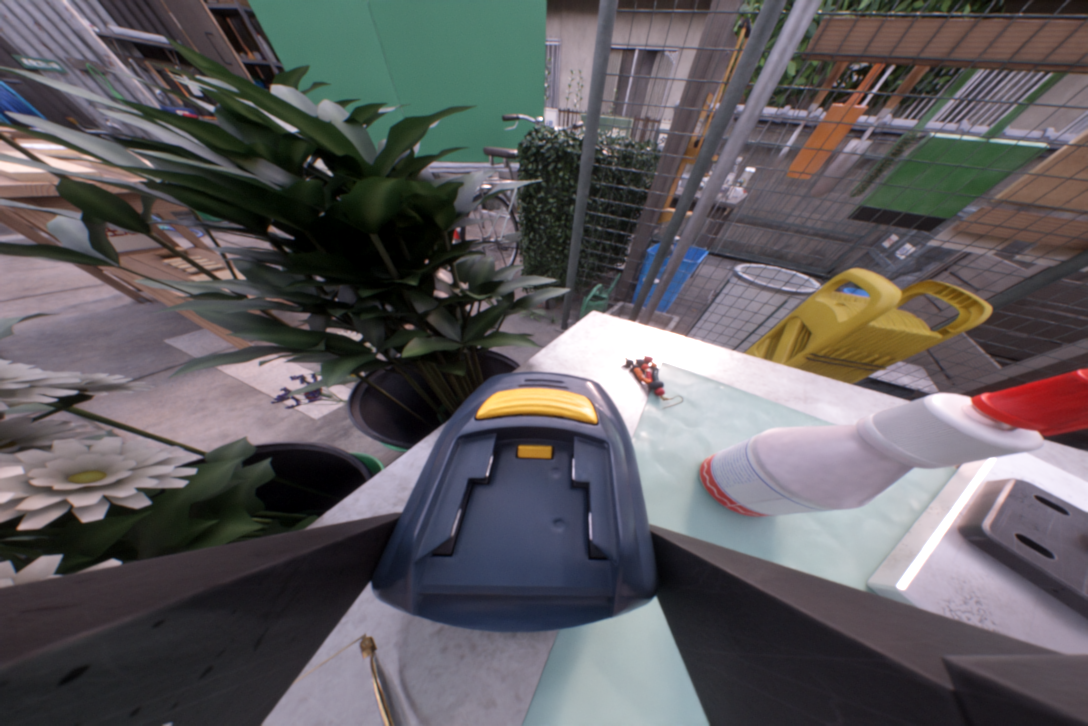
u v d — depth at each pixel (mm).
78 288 1525
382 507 123
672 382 210
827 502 94
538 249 1451
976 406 64
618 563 61
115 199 140
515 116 1703
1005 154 618
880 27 540
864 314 645
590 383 114
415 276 137
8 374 89
